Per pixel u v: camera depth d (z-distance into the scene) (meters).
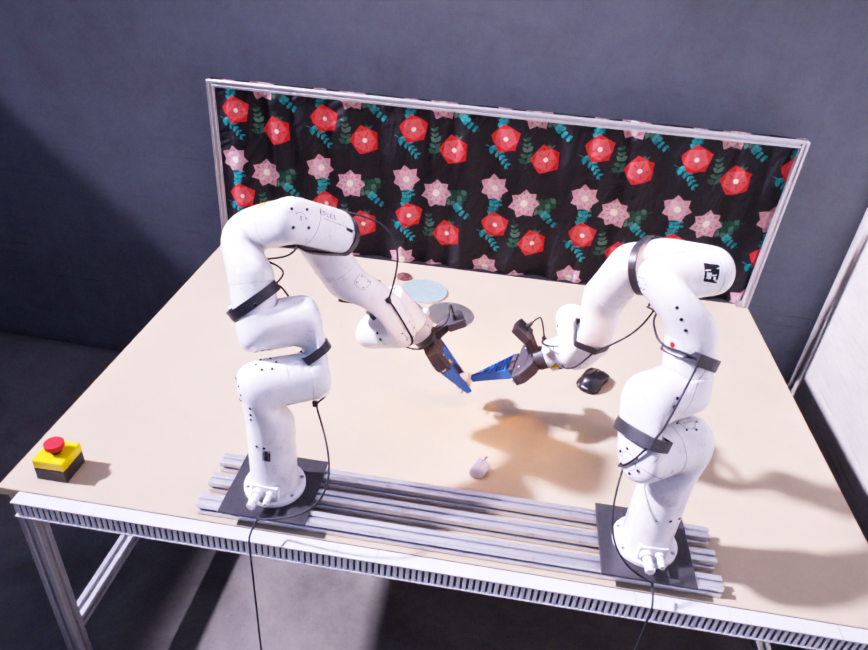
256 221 1.225
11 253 2.846
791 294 2.323
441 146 2.148
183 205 2.573
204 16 2.188
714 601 1.283
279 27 2.163
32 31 2.319
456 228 2.280
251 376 1.219
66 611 1.642
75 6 2.247
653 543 1.276
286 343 1.247
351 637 1.947
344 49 2.163
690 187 2.094
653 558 1.279
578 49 2.039
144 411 1.630
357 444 1.581
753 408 1.795
